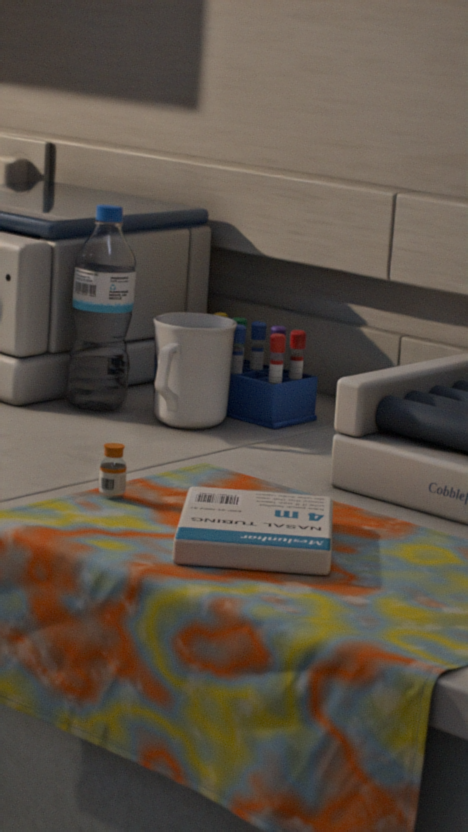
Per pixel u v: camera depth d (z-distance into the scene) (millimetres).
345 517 1620
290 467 1769
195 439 1848
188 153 2182
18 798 1598
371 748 1303
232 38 2116
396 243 1947
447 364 1773
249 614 1371
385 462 1665
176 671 1421
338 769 1323
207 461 1772
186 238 2062
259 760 1368
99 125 2268
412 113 1973
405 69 1971
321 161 2058
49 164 2258
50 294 1933
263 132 2105
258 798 1367
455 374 1778
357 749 1311
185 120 2178
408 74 1969
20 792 1596
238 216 2080
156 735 1444
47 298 1923
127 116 2236
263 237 2061
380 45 1987
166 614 1420
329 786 1329
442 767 1302
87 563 1472
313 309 2093
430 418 1656
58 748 1557
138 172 2168
